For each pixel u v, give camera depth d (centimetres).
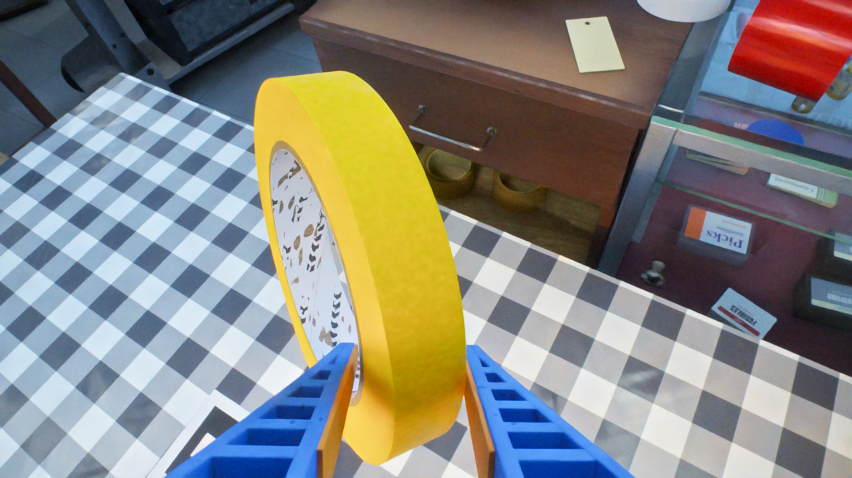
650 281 62.1
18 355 54.4
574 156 56.6
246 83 208.9
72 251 61.9
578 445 8.5
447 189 91.2
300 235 18.9
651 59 51.0
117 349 53.6
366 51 60.7
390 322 10.3
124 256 60.6
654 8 54.3
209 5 191.5
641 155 50.9
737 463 41.8
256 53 220.2
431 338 10.9
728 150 45.4
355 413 14.5
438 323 10.9
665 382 46.1
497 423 9.2
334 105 11.6
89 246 62.0
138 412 49.5
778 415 43.5
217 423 48.1
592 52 52.1
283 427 8.9
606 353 48.1
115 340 54.3
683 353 47.4
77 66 203.1
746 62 44.1
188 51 195.6
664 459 42.5
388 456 12.5
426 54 55.3
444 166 98.5
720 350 47.2
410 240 10.6
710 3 51.8
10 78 162.0
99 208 65.5
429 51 55.3
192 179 66.7
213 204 63.9
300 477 7.3
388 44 57.1
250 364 51.2
